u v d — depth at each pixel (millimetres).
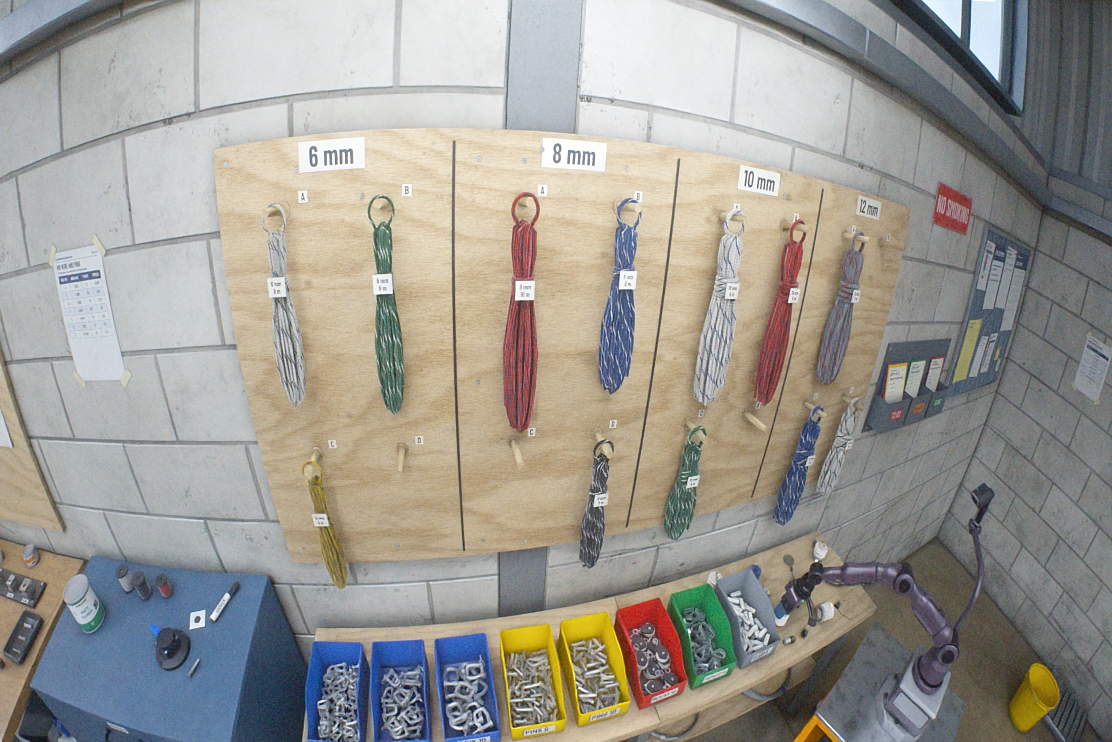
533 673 1114
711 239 1000
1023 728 1037
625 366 973
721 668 1090
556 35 782
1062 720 908
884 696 1008
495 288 917
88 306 668
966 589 1974
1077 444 1320
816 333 1203
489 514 1127
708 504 1337
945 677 888
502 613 1323
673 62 850
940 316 1438
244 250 747
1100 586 997
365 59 710
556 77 813
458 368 960
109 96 546
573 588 1353
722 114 917
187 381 816
